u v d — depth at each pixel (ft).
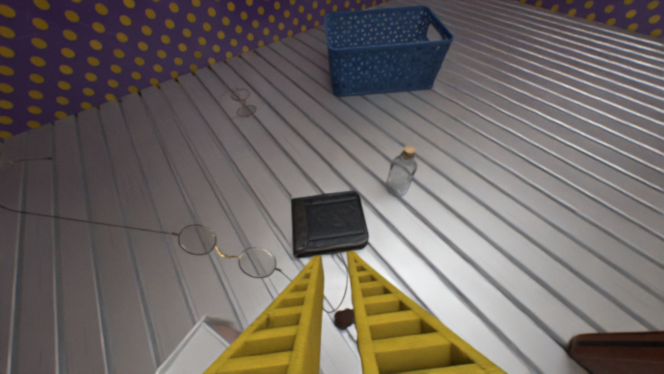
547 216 1.189
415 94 1.842
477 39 2.320
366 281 0.283
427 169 1.398
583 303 0.959
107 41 1.734
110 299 1.048
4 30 1.437
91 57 1.738
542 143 1.479
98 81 1.846
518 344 0.889
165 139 1.657
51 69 1.656
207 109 1.841
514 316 0.943
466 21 2.573
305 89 1.943
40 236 1.249
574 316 0.934
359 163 1.486
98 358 0.922
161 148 1.610
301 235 1.101
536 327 0.918
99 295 1.072
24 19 1.456
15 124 1.722
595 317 0.929
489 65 2.034
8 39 1.467
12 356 0.946
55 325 0.998
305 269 0.324
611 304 0.952
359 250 1.129
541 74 1.921
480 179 1.339
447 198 1.276
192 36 2.025
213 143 1.611
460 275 1.042
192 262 1.130
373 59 1.621
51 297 1.064
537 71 1.949
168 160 1.580
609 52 2.072
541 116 1.648
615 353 0.712
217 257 1.139
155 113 1.840
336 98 1.852
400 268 1.071
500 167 1.413
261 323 0.218
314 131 1.638
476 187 1.309
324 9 2.588
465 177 1.352
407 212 1.237
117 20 1.697
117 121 1.802
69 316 1.014
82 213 1.323
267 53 2.341
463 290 1.007
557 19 2.503
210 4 1.960
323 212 1.168
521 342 0.893
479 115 1.677
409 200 1.279
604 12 2.359
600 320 0.922
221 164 1.494
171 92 2.005
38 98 1.708
